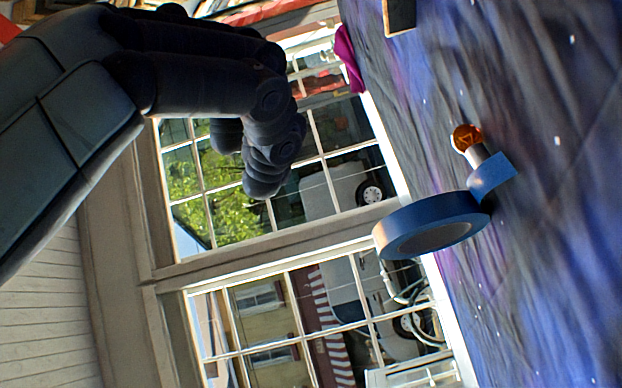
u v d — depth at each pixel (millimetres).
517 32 196
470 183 289
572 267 209
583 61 150
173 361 2374
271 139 119
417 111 485
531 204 244
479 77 267
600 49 137
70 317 2275
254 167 128
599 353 196
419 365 1945
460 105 325
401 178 801
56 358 2047
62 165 75
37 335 1967
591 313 198
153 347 2329
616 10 121
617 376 180
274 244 2401
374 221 2367
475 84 278
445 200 303
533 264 265
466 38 266
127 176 2583
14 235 73
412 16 358
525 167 238
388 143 836
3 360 1689
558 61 169
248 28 138
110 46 87
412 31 392
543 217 232
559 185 202
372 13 559
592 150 163
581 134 169
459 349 664
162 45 99
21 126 72
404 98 535
